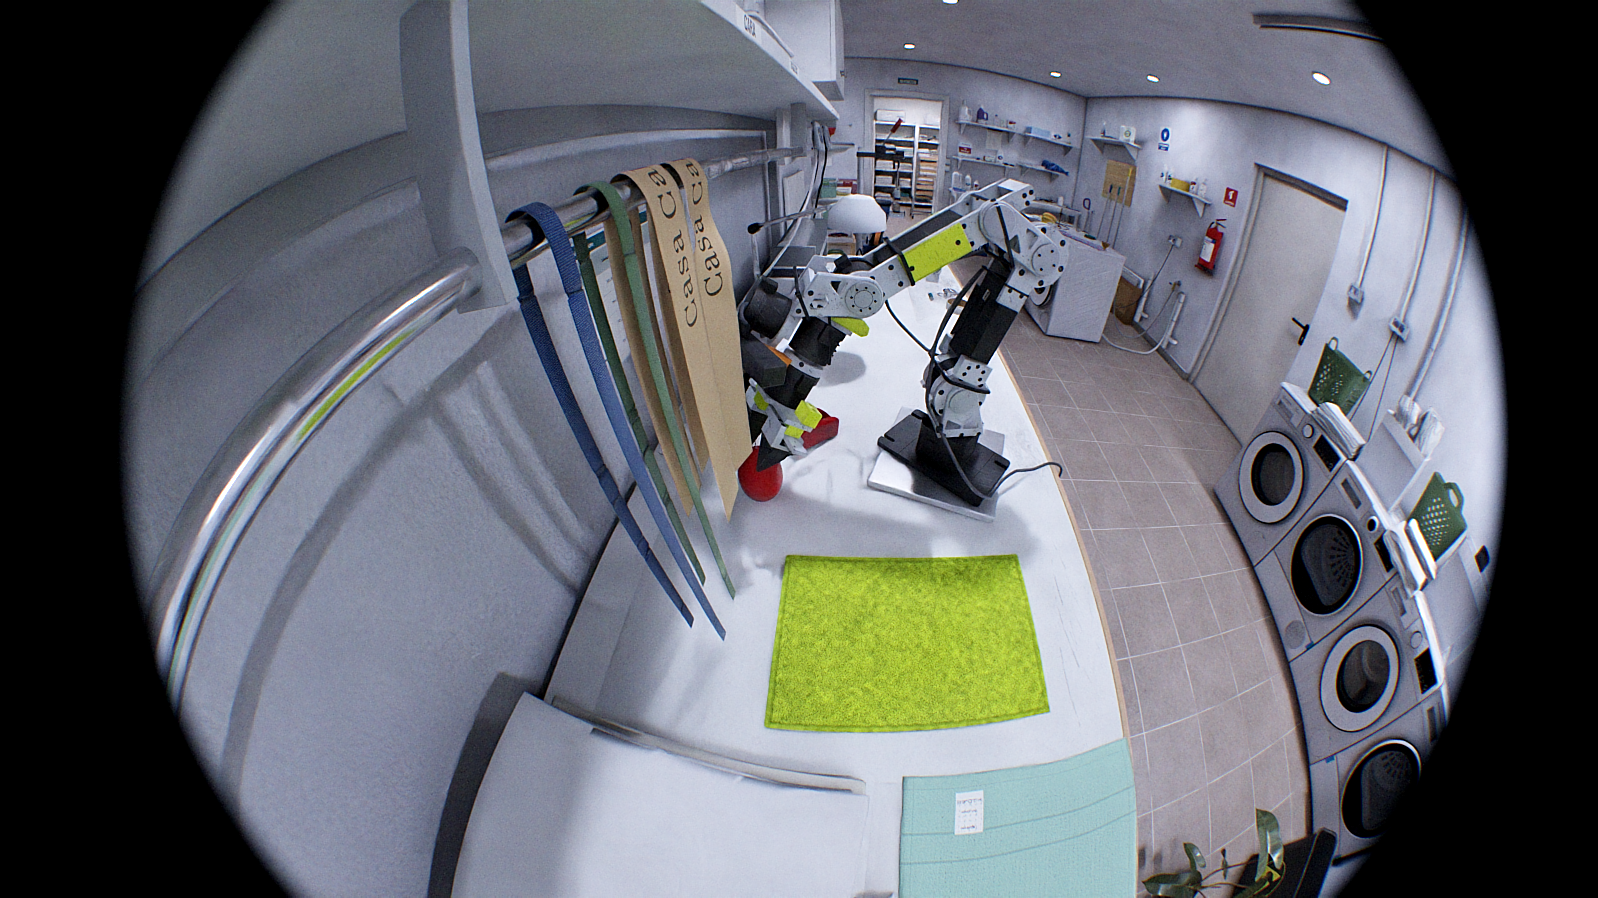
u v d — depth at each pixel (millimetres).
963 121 3691
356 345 54
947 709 373
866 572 520
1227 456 1843
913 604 480
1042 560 517
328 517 143
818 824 213
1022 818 259
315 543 127
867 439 725
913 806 291
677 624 465
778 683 408
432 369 255
